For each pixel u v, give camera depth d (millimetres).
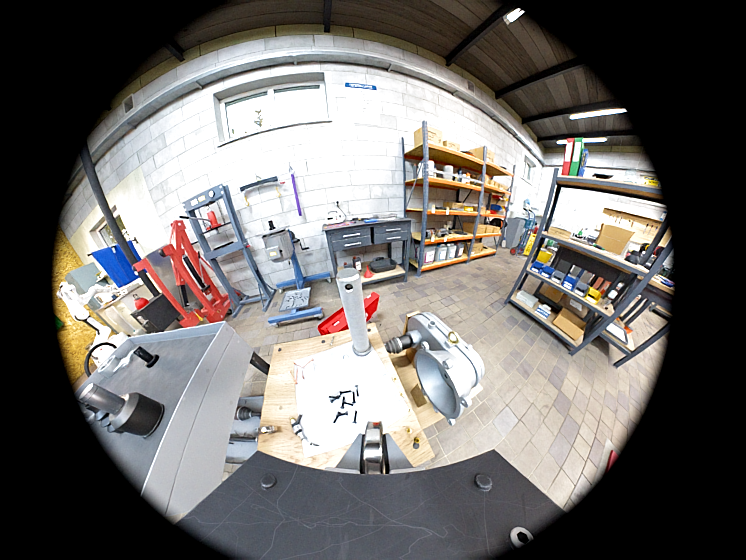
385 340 1063
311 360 375
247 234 1394
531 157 1706
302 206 1460
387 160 1411
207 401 125
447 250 1895
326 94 812
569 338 468
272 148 1002
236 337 276
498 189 1470
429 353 374
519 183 2079
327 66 594
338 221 1451
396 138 1268
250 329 1217
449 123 1207
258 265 1640
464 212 1537
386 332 1134
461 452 323
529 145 1406
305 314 1221
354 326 308
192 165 712
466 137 1352
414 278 1852
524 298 951
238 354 262
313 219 1581
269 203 1314
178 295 1291
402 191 1681
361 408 253
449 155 1222
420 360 476
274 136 935
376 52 541
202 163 760
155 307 773
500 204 2244
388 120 1118
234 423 390
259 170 1082
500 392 509
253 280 1716
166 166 542
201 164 760
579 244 379
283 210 1411
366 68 673
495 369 646
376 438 56
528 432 252
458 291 1485
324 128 1041
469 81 768
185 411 79
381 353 389
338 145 1190
